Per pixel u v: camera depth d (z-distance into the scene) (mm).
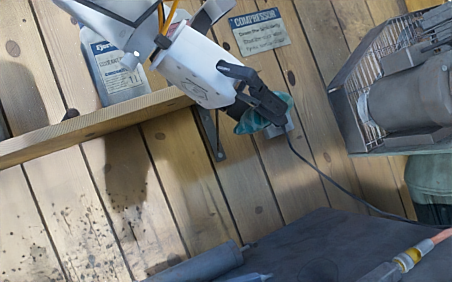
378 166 996
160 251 770
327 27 983
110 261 729
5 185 678
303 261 614
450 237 497
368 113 787
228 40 874
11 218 675
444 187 646
